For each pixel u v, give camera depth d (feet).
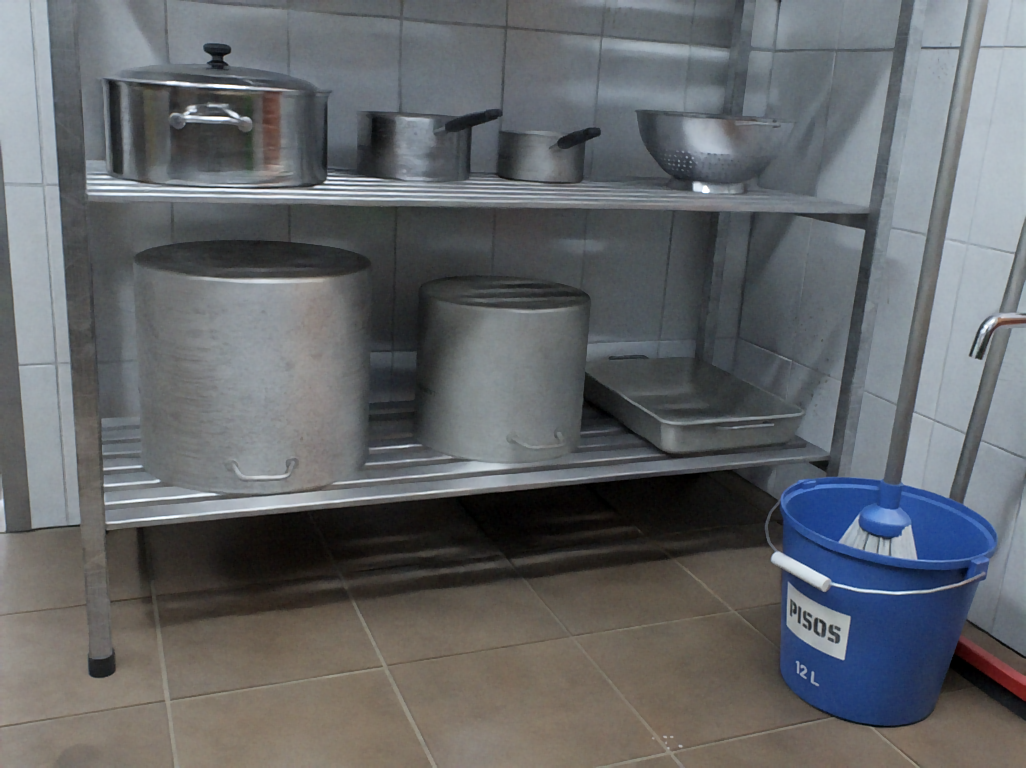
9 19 5.224
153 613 5.176
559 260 6.791
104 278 5.754
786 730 4.542
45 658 4.727
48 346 5.748
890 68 5.943
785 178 6.897
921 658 4.471
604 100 6.582
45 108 5.402
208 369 4.708
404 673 4.789
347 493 4.974
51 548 5.793
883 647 4.442
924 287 4.365
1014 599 5.323
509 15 6.190
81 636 4.926
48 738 4.172
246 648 4.913
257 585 5.520
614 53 6.515
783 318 6.999
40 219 5.546
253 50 5.704
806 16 6.609
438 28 6.055
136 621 5.090
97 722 4.292
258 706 4.474
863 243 5.642
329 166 6.046
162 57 5.541
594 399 6.495
